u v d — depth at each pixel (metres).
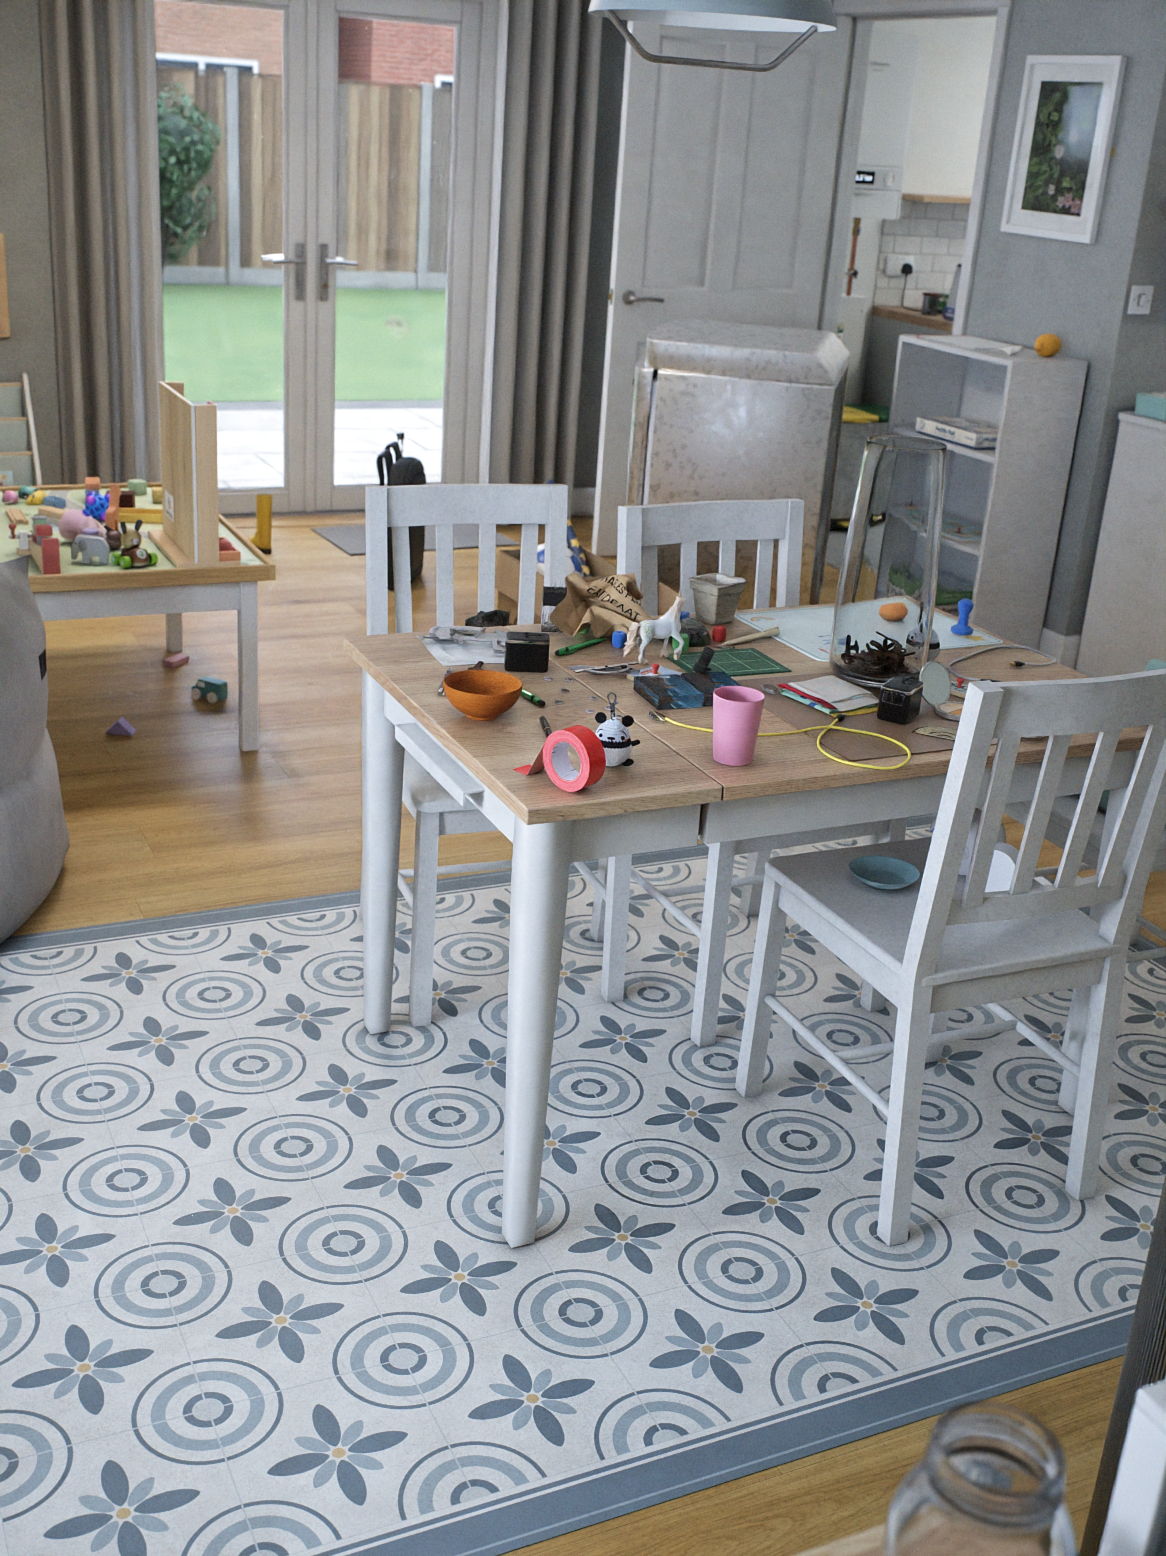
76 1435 2.123
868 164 6.960
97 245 5.892
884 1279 2.520
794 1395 2.275
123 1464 2.083
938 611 3.274
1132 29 4.984
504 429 6.820
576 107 6.574
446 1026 3.135
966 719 2.288
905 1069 2.506
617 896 3.182
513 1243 2.524
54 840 3.479
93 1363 2.245
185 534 4.208
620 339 6.298
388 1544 1.994
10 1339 2.278
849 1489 2.125
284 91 6.346
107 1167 2.656
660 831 2.372
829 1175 2.764
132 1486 2.051
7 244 5.946
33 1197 2.572
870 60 6.792
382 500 3.205
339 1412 2.190
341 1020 3.130
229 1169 2.672
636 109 6.000
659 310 6.321
